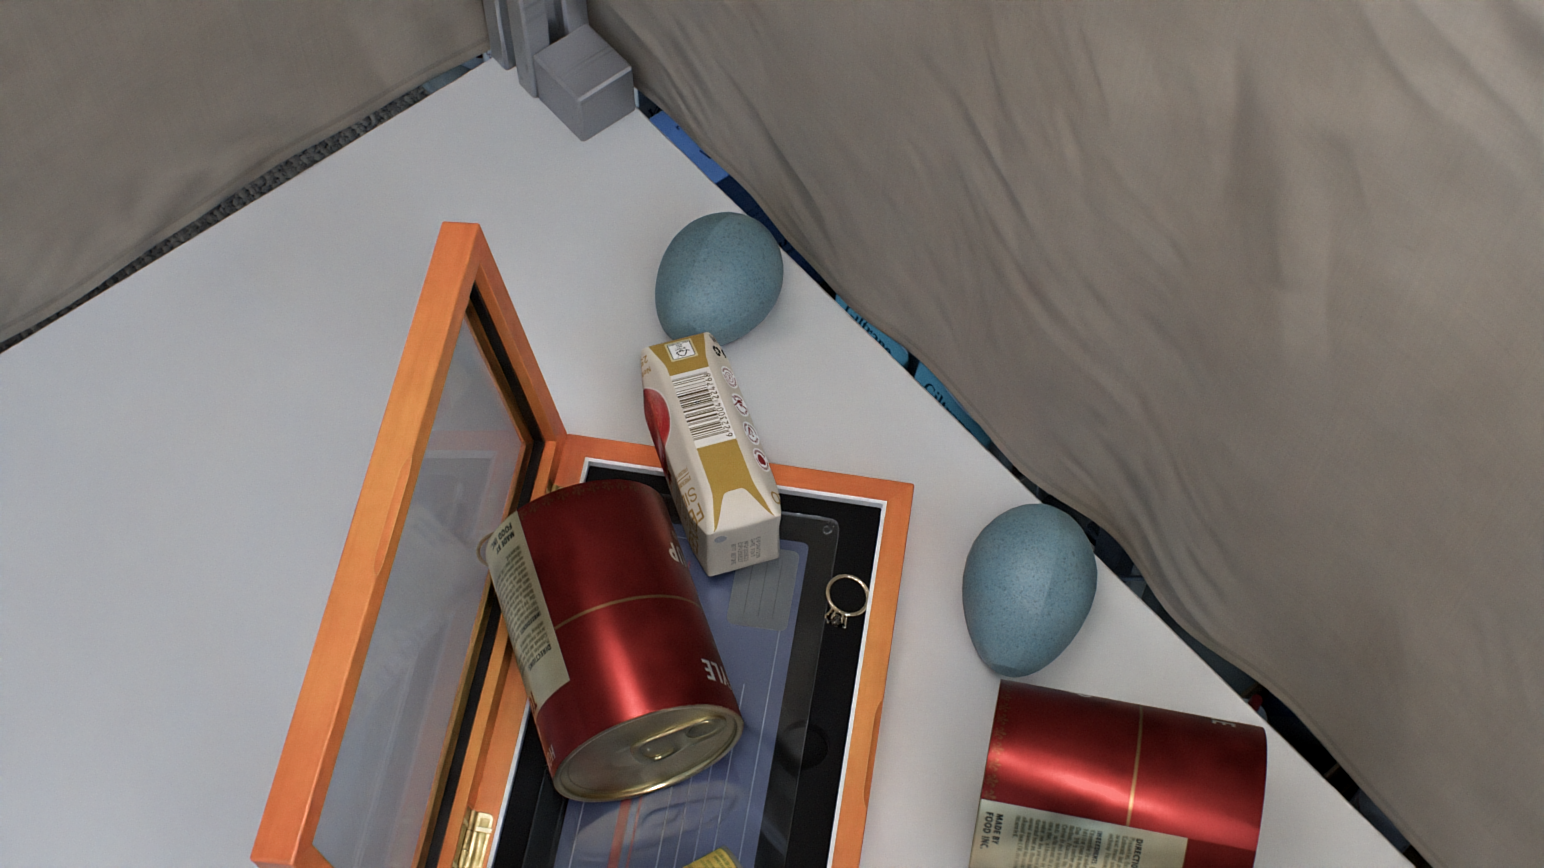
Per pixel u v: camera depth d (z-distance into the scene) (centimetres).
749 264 97.0
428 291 80.3
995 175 83.6
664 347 93.2
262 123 103.4
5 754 89.8
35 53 89.5
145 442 97.9
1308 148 66.3
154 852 87.7
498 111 108.4
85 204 98.0
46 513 95.9
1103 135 75.4
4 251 96.3
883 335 161.0
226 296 102.3
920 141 87.6
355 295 102.4
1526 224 61.1
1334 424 75.0
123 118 96.0
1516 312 63.6
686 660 81.8
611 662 81.0
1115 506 93.8
